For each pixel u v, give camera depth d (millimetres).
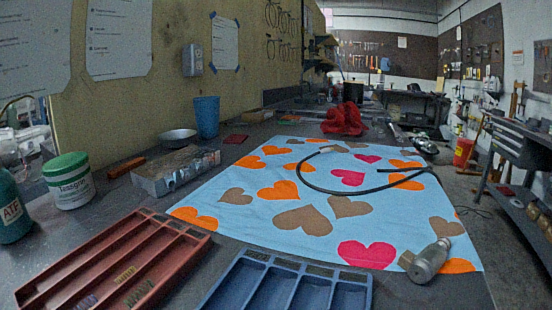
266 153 508
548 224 668
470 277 141
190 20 619
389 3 4444
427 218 248
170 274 158
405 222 247
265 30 1150
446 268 162
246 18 942
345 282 156
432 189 315
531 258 736
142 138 526
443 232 214
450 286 140
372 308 141
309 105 1165
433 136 3387
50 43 240
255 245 226
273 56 1301
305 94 2102
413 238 216
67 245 173
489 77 2164
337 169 418
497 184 1465
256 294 154
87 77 345
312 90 2382
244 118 853
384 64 4973
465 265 155
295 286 155
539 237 683
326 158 475
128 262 169
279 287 168
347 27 5051
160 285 144
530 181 1260
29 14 172
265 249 220
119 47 408
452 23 3269
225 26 802
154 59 523
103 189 318
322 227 254
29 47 197
